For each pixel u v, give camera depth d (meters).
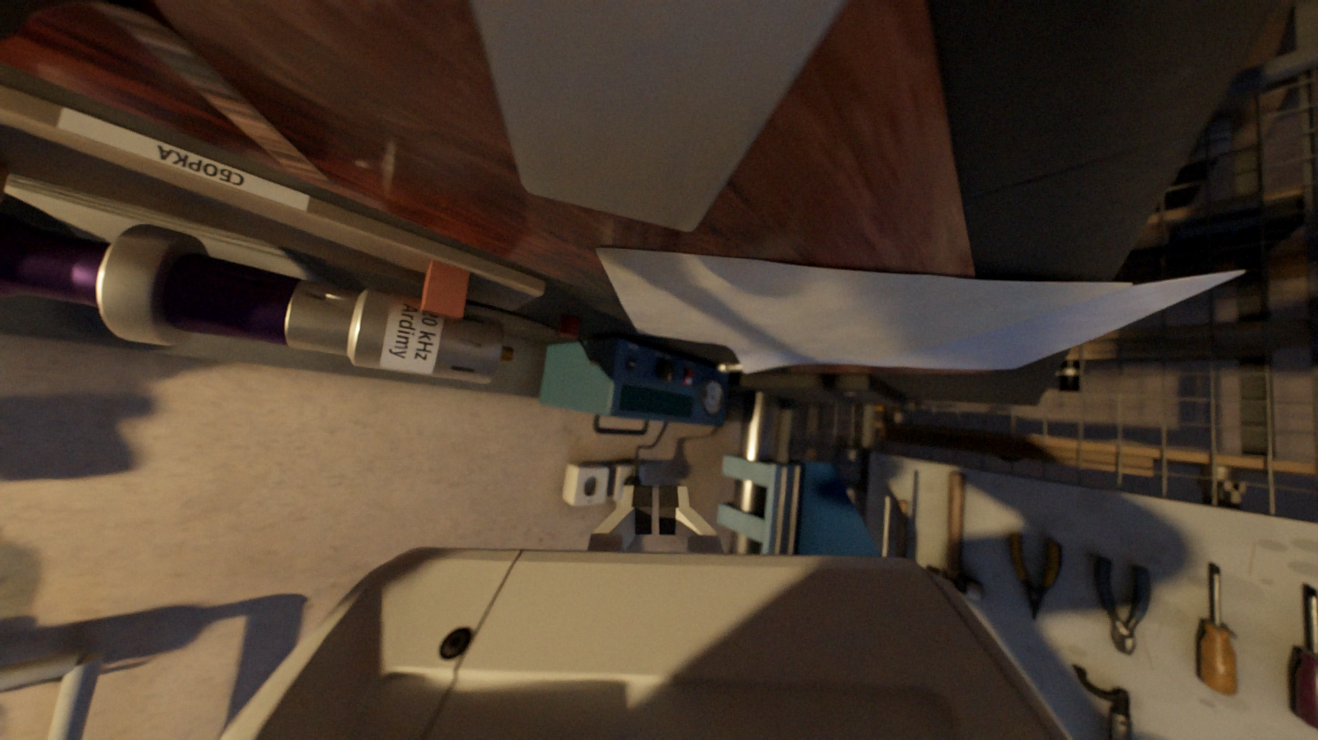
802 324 0.264
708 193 0.104
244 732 0.068
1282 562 0.524
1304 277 1.283
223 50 0.093
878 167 0.105
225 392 0.359
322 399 0.410
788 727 0.075
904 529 0.865
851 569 0.109
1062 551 0.685
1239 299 0.750
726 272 0.192
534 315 0.379
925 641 0.089
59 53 0.101
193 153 0.149
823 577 0.106
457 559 0.113
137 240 0.151
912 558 0.861
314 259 0.280
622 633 0.091
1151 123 0.085
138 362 0.323
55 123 0.128
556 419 0.622
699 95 0.072
